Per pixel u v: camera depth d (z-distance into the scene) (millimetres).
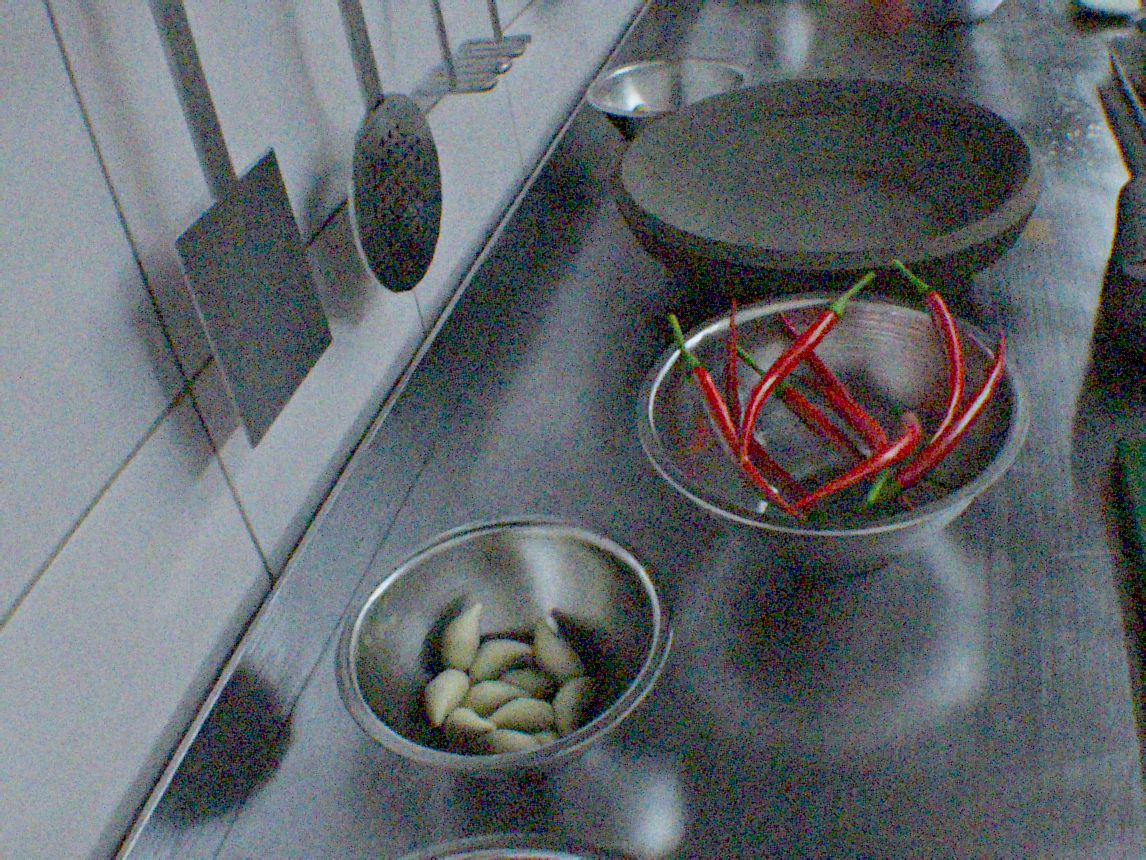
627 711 370
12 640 341
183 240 378
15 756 340
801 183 737
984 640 435
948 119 700
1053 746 386
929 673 428
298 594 476
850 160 737
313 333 468
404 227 543
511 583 464
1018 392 441
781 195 728
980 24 1017
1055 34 975
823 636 455
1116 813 356
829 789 395
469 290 645
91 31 362
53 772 358
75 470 372
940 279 568
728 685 444
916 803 381
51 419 360
